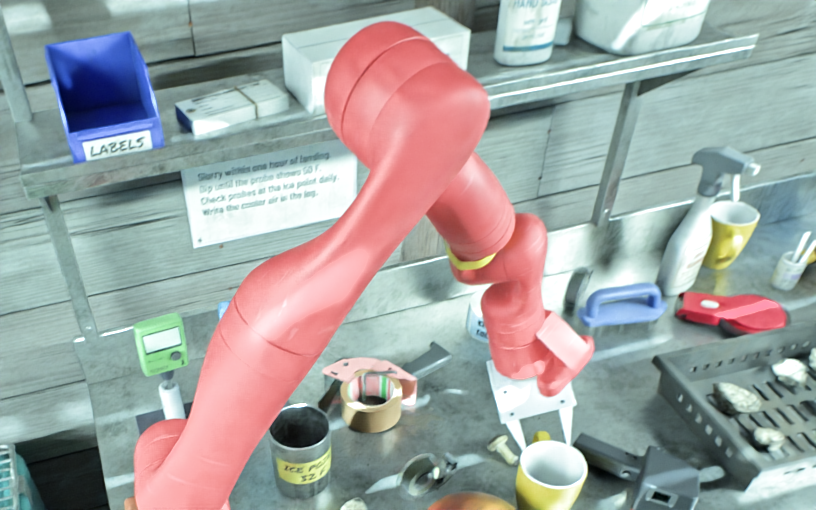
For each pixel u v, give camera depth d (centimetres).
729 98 148.1
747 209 146.1
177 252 136.4
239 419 69.0
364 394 129.3
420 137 51.4
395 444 123.6
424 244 149.3
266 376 65.6
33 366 144.2
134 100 103.5
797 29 141.8
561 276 152.1
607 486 115.1
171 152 92.0
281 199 134.8
